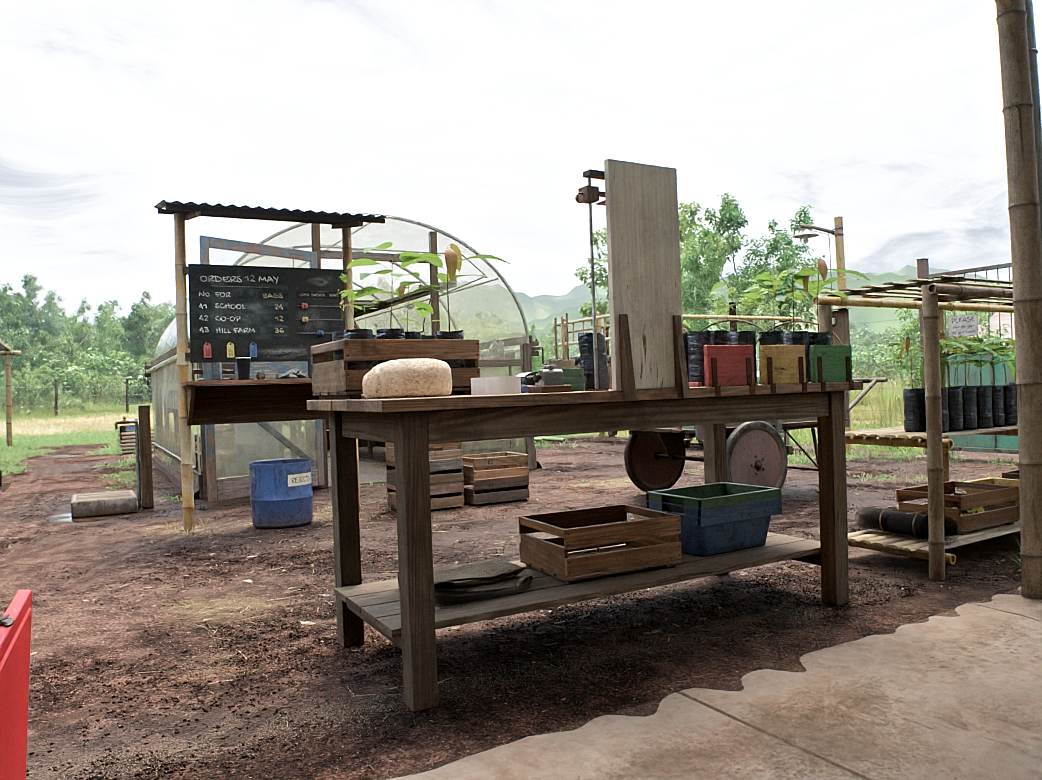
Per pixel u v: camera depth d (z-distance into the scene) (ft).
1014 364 12.623
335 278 17.539
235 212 15.230
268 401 16.822
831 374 9.038
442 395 7.079
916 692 6.498
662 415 7.949
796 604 9.285
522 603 7.432
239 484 20.062
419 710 6.573
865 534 11.591
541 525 8.495
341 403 7.344
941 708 6.146
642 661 7.596
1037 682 6.528
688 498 9.090
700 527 9.050
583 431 7.478
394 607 7.425
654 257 7.783
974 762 5.231
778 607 9.224
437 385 6.990
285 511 15.828
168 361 25.602
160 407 34.778
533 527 8.667
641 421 7.817
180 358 15.992
